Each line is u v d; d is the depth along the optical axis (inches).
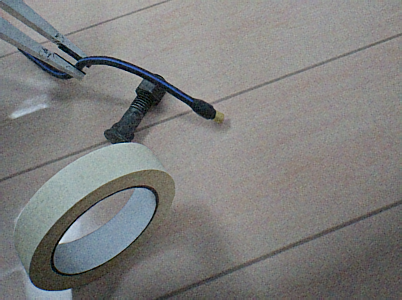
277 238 16.25
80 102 20.40
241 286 15.53
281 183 17.34
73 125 19.79
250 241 16.30
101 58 18.05
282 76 19.95
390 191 16.71
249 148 18.27
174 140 18.84
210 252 16.25
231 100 19.58
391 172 17.09
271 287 15.41
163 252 16.43
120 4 23.44
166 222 17.02
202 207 17.17
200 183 17.70
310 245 16.00
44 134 19.70
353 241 15.91
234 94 19.73
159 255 16.39
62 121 19.96
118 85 20.68
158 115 19.58
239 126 18.86
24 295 16.17
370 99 18.86
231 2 22.66
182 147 18.63
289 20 21.62
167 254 16.38
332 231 16.17
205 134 18.83
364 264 15.47
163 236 16.75
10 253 17.04
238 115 19.14
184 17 22.47
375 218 16.25
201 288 15.64
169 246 16.53
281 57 20.51
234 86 19.95
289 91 19.50
